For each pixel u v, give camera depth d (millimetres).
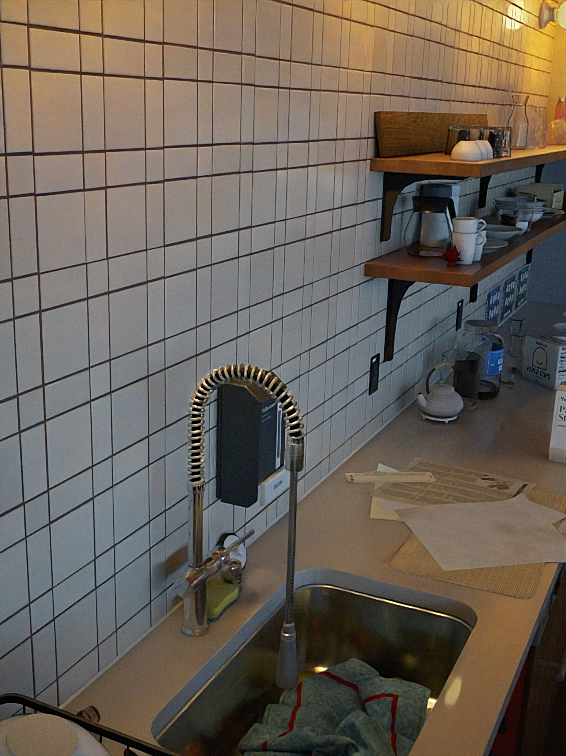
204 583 1727
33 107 1258
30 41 1234
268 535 2165
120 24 1404
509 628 1804
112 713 1515
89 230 1410
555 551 2124
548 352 3393
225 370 1582
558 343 3383
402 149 2582
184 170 1633
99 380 1492
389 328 2819
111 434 1549
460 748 1458
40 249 1314
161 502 1731
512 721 1937
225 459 1893
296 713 1814
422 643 1958
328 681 1914
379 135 2456
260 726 1787
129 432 1596
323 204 2228
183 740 1605
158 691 1576
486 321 3260
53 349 1374
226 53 1707
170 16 1523
